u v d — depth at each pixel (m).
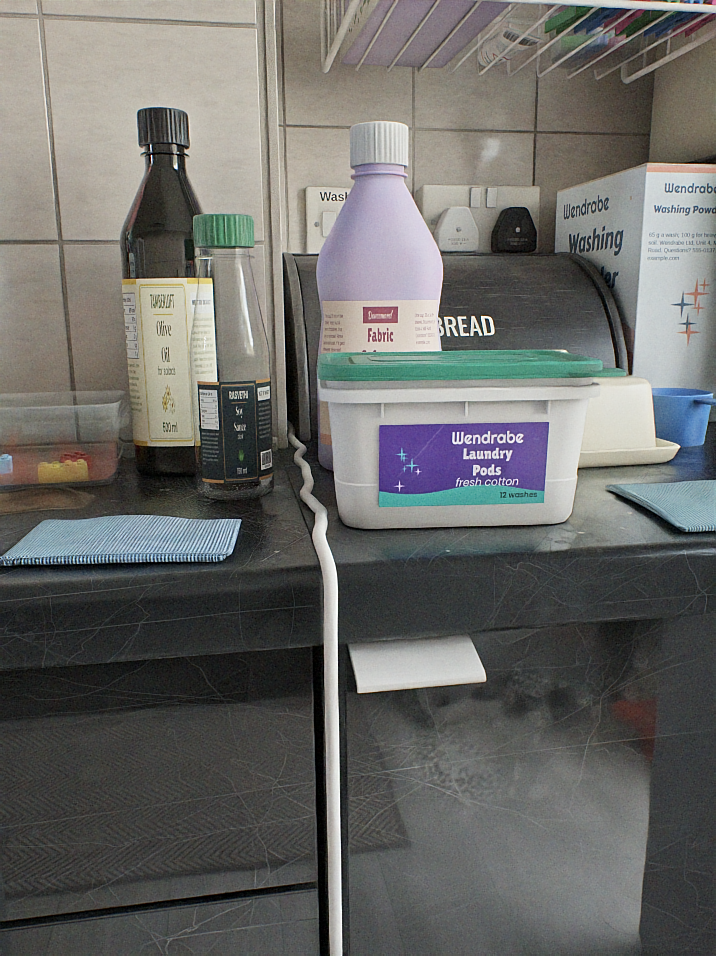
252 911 0.420
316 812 0.435
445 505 0.419
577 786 0.437
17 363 0.606
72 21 0.563
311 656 0.394
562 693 0.422
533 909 0.450
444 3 0.668
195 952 0.420
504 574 0.379
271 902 0.421
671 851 0.458
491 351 0.489
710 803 0.455
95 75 0.572
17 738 0.377
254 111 0.595
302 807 0.411
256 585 0.360
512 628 0.387
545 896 0.450
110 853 0.399
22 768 0.381
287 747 0.402
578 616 0.391
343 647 0.398
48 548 0.377
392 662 0.376
